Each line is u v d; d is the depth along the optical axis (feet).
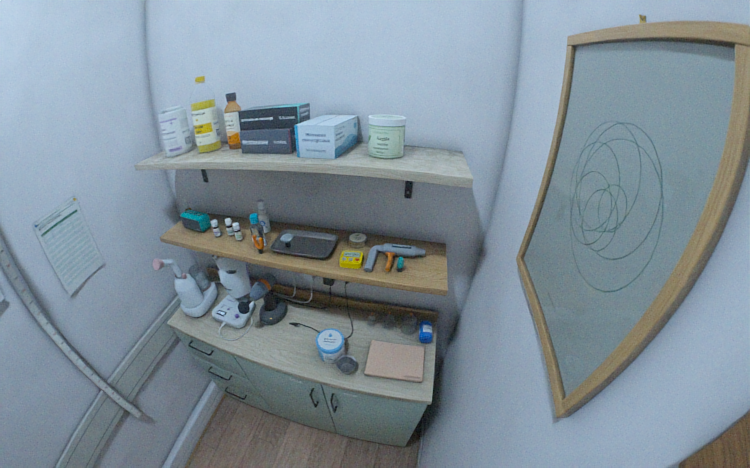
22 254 1.114
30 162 1.112
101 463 1.530
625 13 0.464
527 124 1.717
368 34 1.970
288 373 2.880
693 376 0.256
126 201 2.640
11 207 0.936
